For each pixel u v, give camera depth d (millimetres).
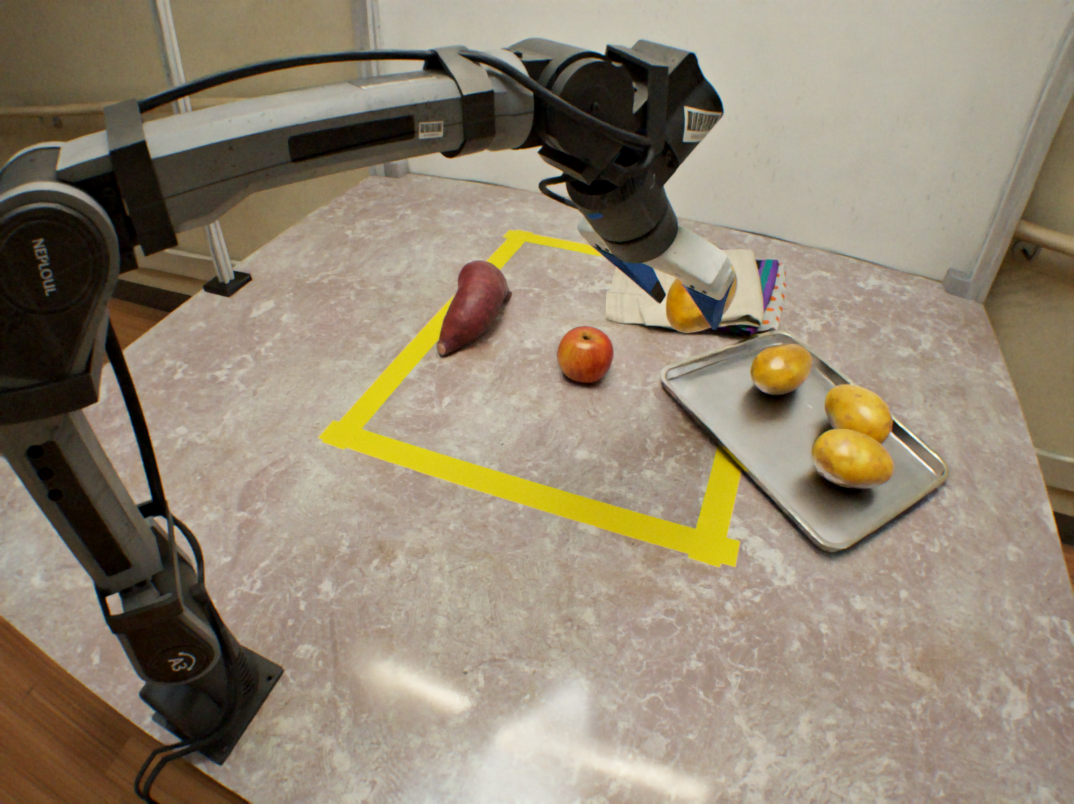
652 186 386
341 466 663
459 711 466
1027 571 548
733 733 449
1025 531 589
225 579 548
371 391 757
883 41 813
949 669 475
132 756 1005
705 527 608
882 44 817
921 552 577
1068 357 1120
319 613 528
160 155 217
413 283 952
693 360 783
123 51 1491
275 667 480
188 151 223
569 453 684
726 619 529
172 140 220
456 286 946
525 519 615
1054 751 405
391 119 268
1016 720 429
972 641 494
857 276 1010
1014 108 785
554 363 804
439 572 566
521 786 421
